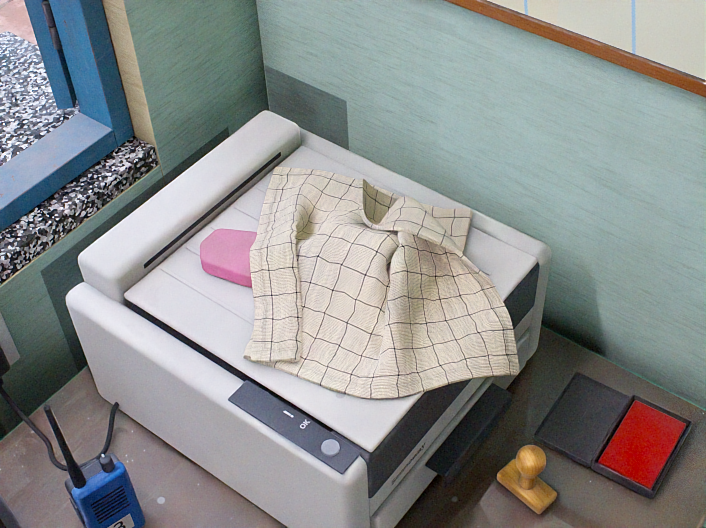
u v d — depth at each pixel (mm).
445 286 1038
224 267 1057
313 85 1307
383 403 957
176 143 1272
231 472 1079
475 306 1029
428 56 1146
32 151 1198
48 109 1301
